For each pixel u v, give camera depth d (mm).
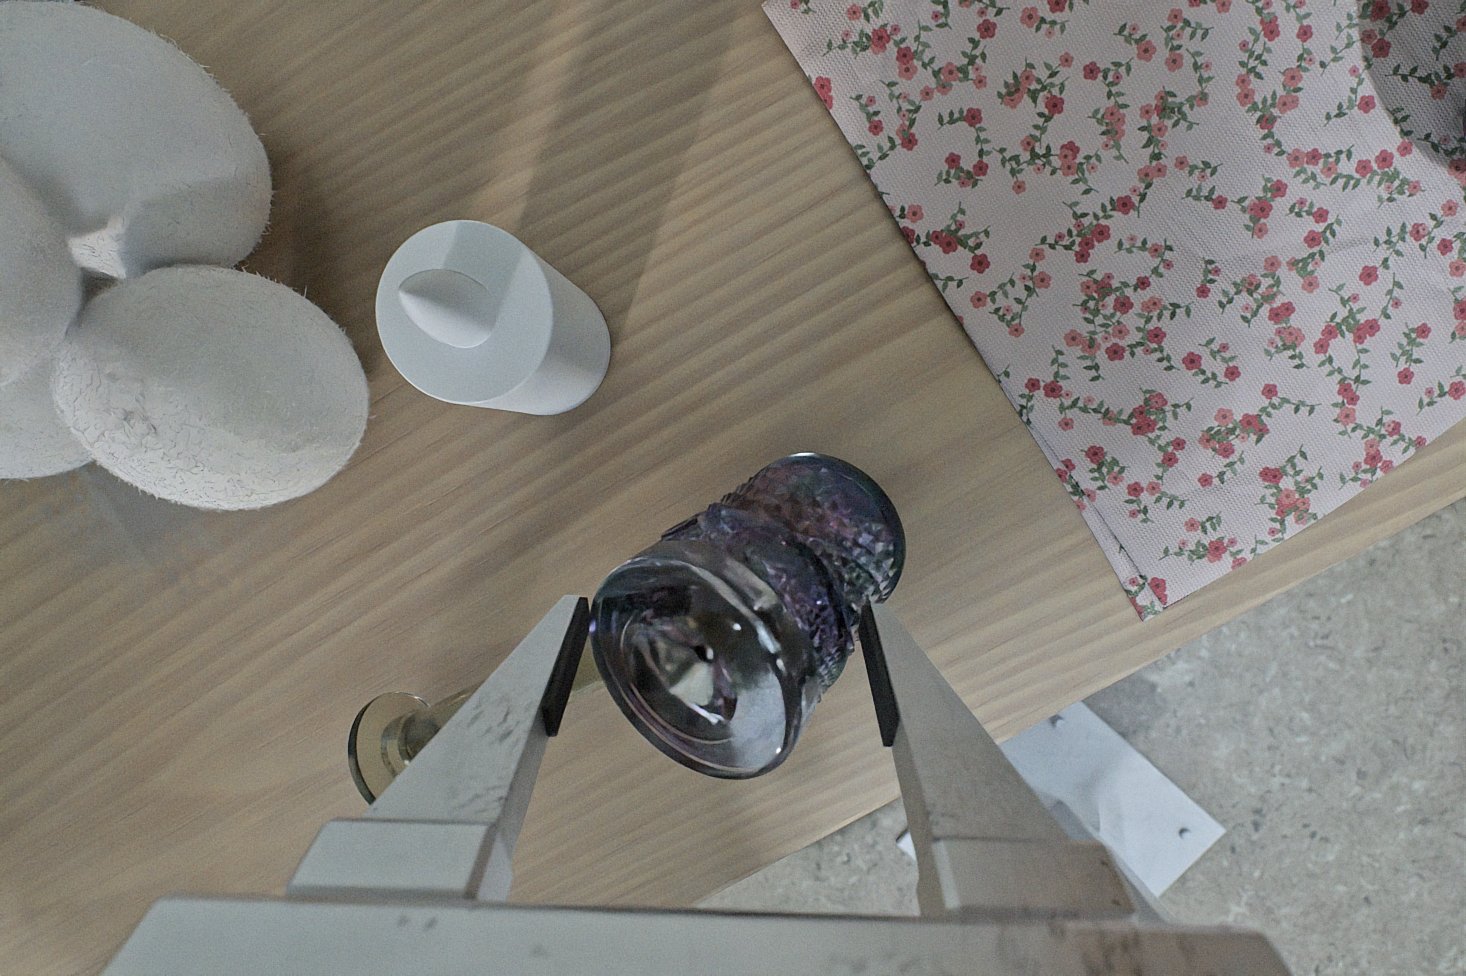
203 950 68
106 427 143
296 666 219
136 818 225
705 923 72
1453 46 190
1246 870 1046
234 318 152
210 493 160
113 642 220
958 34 193
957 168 196
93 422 145
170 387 144
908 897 1066
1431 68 190
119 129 147
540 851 222
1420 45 190
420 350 149
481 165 202
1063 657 211
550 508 211
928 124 195
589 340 180
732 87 198
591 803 220
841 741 216
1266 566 207
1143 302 199
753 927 71
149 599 218
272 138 203
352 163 203
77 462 185
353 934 70
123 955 68
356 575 215
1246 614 1008
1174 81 193
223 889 227
